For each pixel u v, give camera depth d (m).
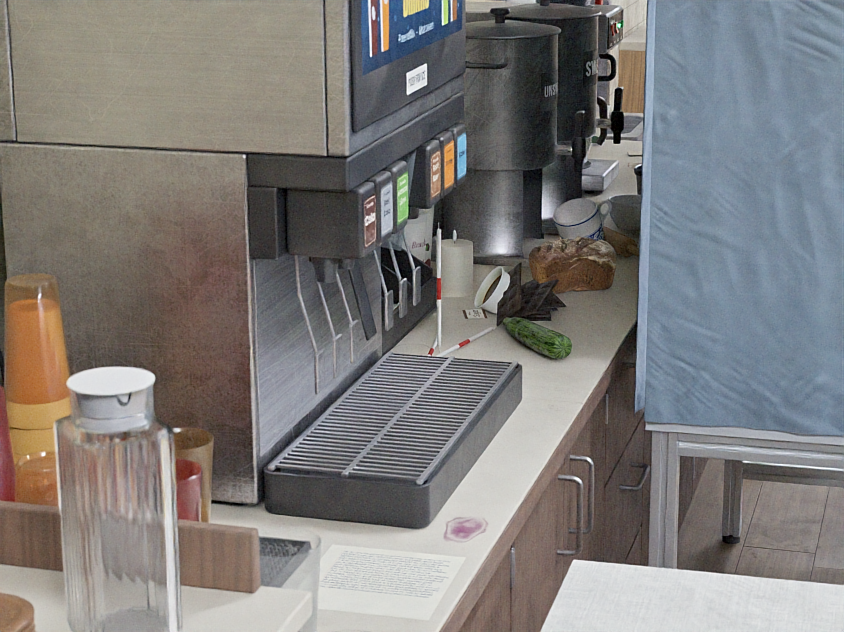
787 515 4.904
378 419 2.709
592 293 3.635
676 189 3.077
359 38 2.347
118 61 2.411
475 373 2.924
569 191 4.408
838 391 3.095
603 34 4.419
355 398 2.799
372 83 2.412
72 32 2.418
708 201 3.068
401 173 2.557
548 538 2.940
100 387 1.660
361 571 2.338
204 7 2.358
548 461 2.733
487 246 3.893
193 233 2.445
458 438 2.633
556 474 2.968
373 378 2.892
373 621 2.198
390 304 2.800
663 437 3.230
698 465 4.801
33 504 1.890
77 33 2.416
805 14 2.947
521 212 3.878
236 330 2.465
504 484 2.632
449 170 2.799
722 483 5.135
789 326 3.089
